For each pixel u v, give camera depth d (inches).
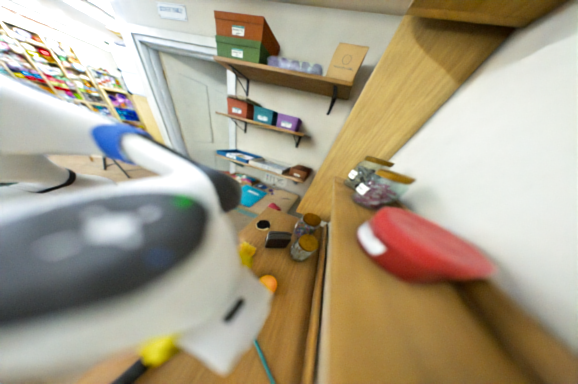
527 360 3.20
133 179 71.61
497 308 3.95
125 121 106.76
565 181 4.30
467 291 4.67
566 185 4.25
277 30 27.24
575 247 3.62
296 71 24.33
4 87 4.14
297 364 10.39
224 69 63.68
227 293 4.30
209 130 68.92
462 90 11.22
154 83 44.05
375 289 4.09
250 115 35.04
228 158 40.47
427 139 12.11
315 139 38.16
